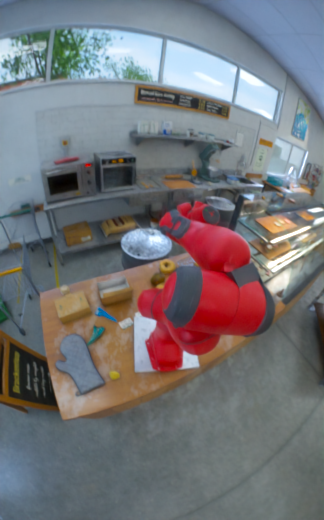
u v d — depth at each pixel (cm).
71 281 219.4
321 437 78.4
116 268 245.8
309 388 127.0
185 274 28.3
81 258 253.2
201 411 121.8
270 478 60.2
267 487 52.9
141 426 109.1
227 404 126.1
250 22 114.3
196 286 27.0
